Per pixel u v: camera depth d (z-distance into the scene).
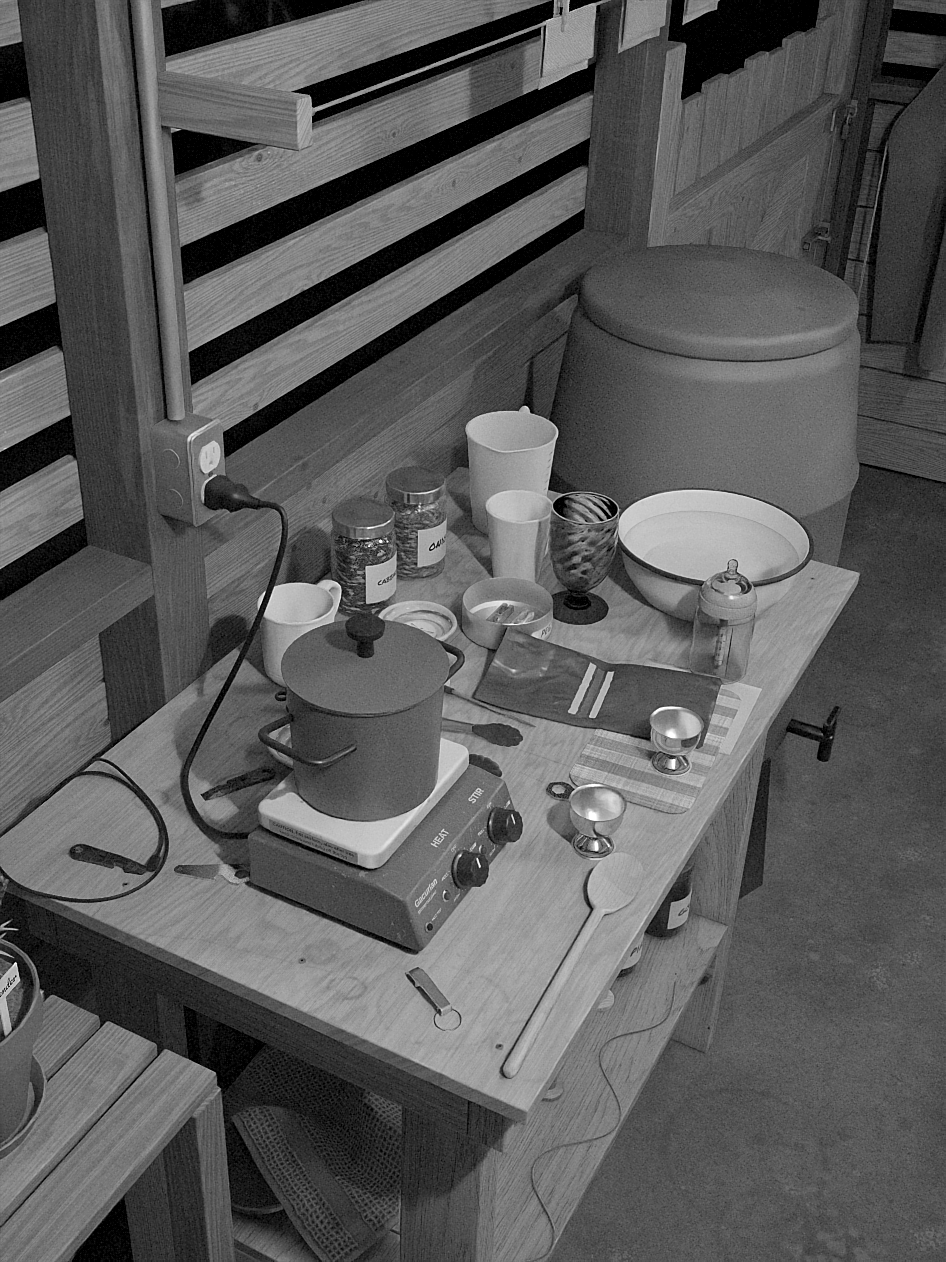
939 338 3.569
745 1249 2.070
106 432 1.500
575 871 1.442
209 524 1.641
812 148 3.418
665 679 1.694
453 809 1.407
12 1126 1.228
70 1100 1.269
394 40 1.863
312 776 1.334
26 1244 1.154
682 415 2.077
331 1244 1.712
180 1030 1.571
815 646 1.800
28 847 1.448
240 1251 1.755
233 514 1.676
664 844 1.479
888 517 3.910
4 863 1.428
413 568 1.885
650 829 1.498
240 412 1.787
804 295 2.150
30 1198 1.188
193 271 5.311
